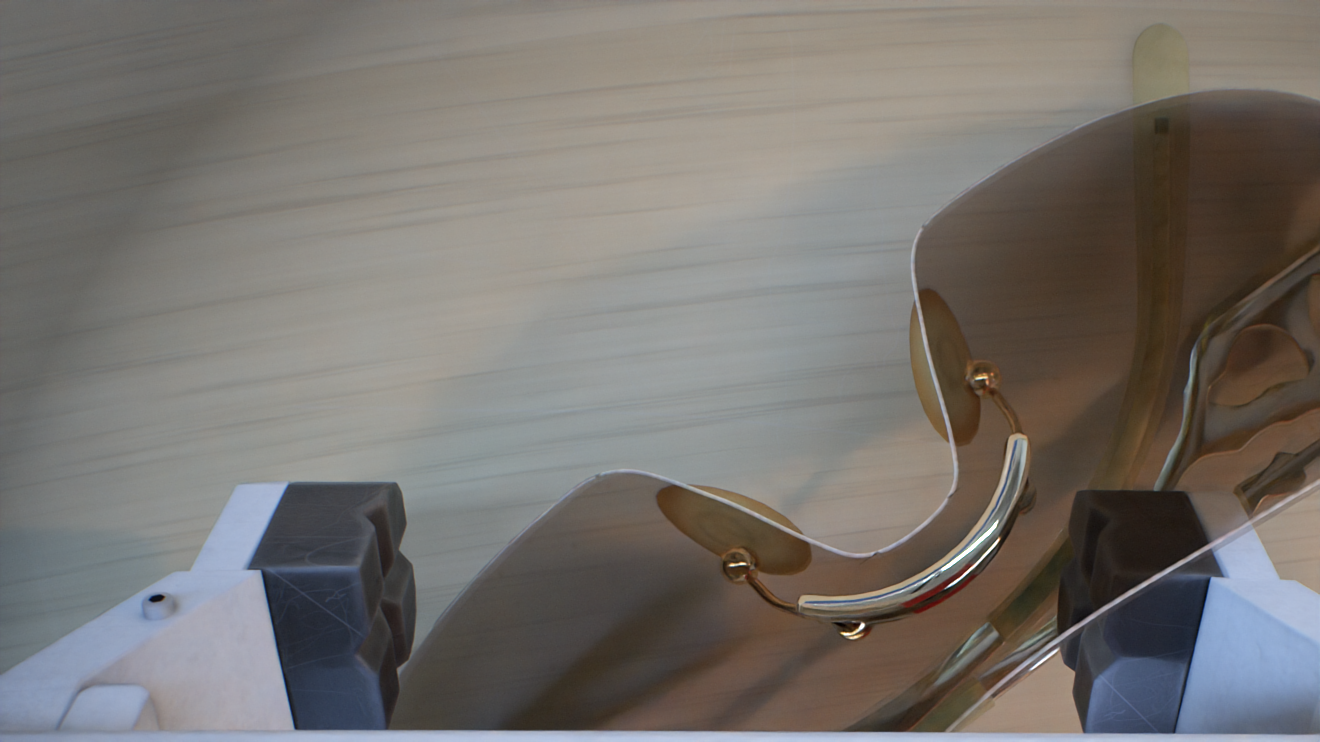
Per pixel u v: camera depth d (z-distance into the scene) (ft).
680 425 0.515
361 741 0.288
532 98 0.447
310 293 0.460
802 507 0.541
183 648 0.364
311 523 0.401
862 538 0.553
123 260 0.438
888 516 0.551
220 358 0.463
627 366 0.500
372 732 0.292
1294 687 0.389
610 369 0.499
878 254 0.500
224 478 0.483
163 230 0.437
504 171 0.457
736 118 0.466
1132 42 0.481
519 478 0.510
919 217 0.497
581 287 0.482
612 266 0.481
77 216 0.427
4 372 0.444
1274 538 0.595
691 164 0.470
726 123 0.466
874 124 0.477
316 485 0.417
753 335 0.505
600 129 0.458
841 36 0.460
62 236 0.429
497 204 0.462
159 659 0.357
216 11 0.408
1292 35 0.491
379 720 0.419
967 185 0.495
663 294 0.490
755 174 0.477
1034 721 0.611
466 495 0.508
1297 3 0.486
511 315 0.481
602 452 0.513
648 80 0.453
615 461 0.515
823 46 0.460
